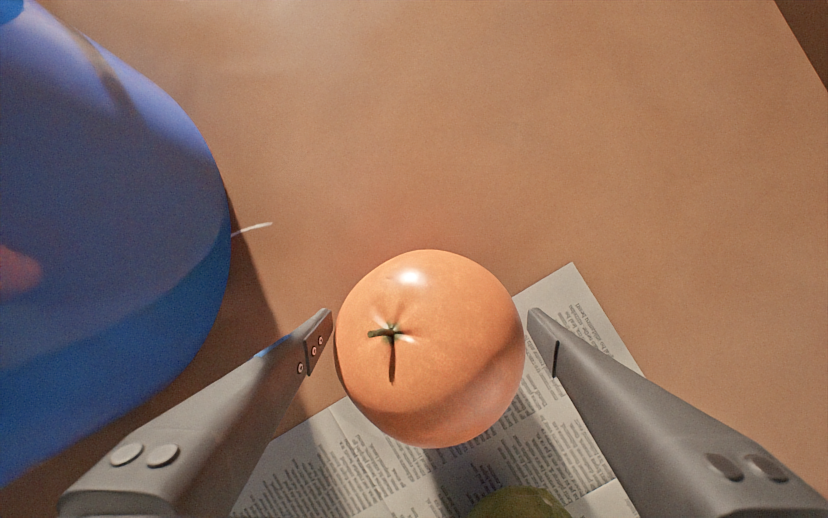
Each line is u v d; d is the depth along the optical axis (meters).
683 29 0.157
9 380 0.084
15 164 0.080
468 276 0.109
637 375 0.074
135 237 0.113
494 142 0.164
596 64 0.160
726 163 0.157
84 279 0.097
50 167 0.088
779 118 0.155
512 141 0.163
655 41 0.158
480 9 0.164
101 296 0.103
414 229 0.167
